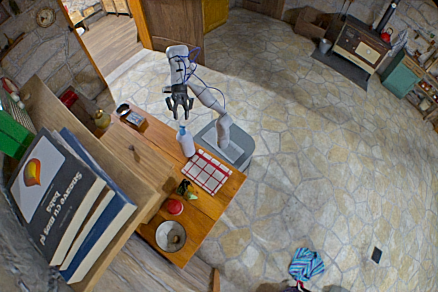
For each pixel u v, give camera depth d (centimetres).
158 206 76.7
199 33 176.6
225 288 130.9
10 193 18.1
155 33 207.6
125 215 23.3
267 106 197.1
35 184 18.7
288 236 146.1
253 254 141.2
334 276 130.6
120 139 72.1
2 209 17.8
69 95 146.7
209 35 258.1
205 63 226.2
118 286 31.4
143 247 69.5
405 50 165.1
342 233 145.0
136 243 67.4
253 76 216.3
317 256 132.8
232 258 140.2
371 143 182.6
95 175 19.3
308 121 190.7
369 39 170.5
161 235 73.5
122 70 227.1
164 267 64.9
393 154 177.8
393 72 195.9
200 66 223.6
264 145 178.1
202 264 124.1
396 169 169.6
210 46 243.6
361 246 139.0
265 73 219.5
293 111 195.4
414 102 207.2
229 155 139.5
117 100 203.4
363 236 142.5
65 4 229.4
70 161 20.0
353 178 165.3
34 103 35.2
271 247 143.0
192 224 77.3
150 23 193.4
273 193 160.3
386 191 159.2
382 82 228.2
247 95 203.0
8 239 15.3
